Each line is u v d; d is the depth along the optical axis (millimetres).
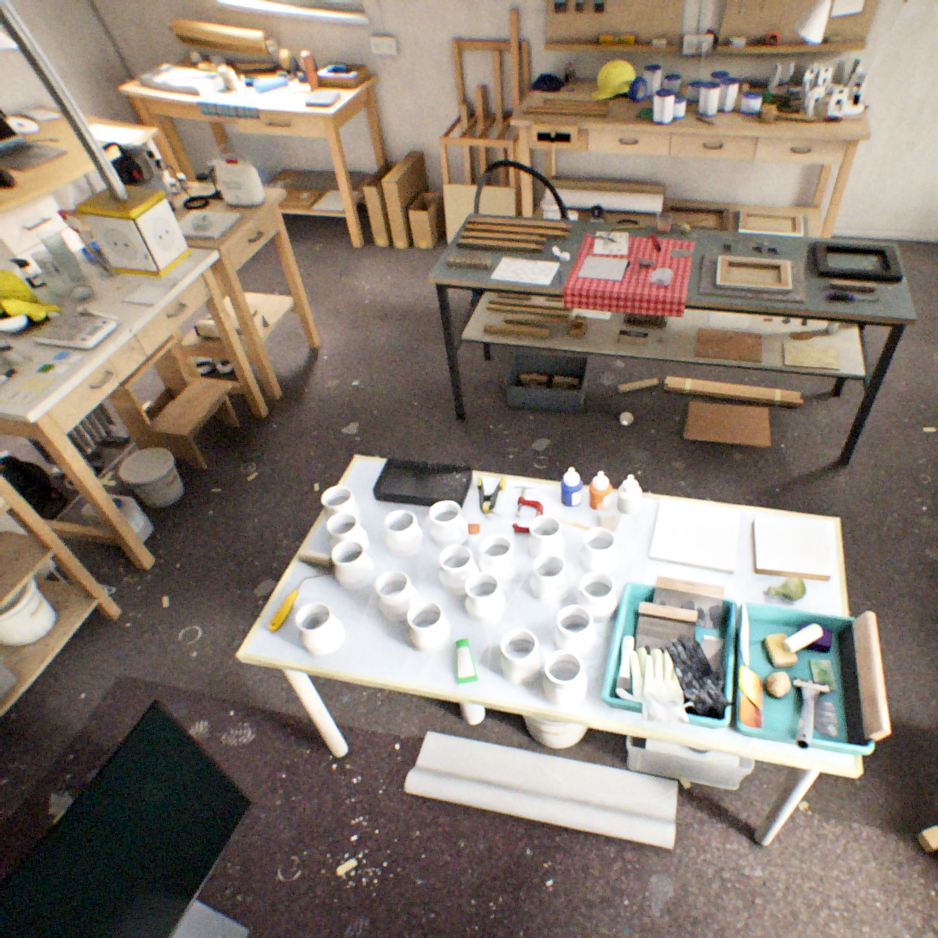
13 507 2266
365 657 1775
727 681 1636
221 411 3501
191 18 4741
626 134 3933
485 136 4743
